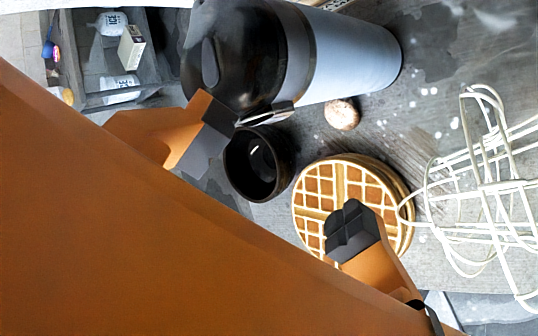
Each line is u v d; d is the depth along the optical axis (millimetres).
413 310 63
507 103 254
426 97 316
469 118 288
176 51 2101
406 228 358
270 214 553
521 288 274
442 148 319
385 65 271
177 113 70
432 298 1248
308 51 173
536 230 131
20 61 1644
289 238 536
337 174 387
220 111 84
